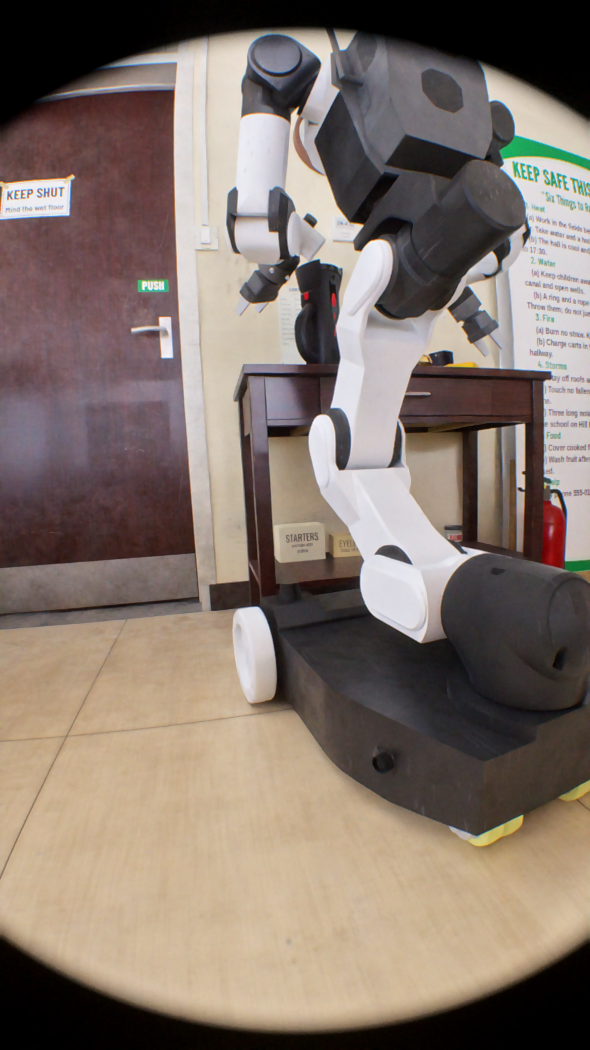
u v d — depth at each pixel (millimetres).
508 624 508
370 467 936
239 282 1453
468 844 526
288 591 931
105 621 1502
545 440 1625
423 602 621
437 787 503
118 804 627
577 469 1668
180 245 1392
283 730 821
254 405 1104
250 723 849
